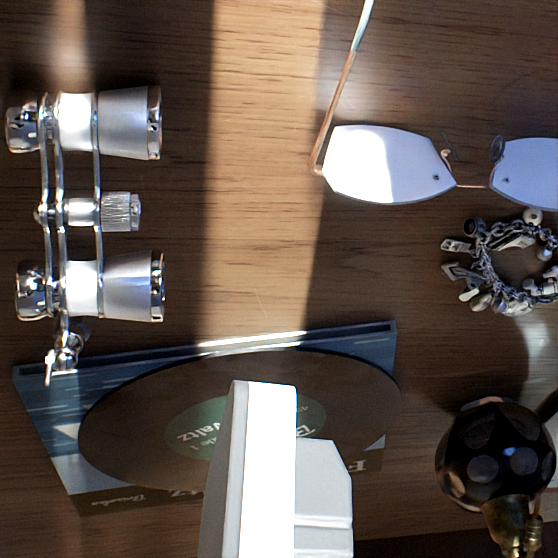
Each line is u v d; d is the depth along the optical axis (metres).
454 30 0.392
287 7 0.365
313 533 0.109
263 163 0.429
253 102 0.399
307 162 0.435
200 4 0.356
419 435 0.682
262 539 0.102
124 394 0.535
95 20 0.351
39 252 0.443
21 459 0.587
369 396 0.599
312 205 0.459
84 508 0.639
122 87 0.378
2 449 0.573
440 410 0.658
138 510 0.678
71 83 0.371
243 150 0.420
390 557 0.904
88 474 0.603
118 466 0.599
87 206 0.369
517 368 0.635
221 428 0.122
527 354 0.623
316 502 0.112
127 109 0.363
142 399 0.543
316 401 0.589
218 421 0.582
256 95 0.397
